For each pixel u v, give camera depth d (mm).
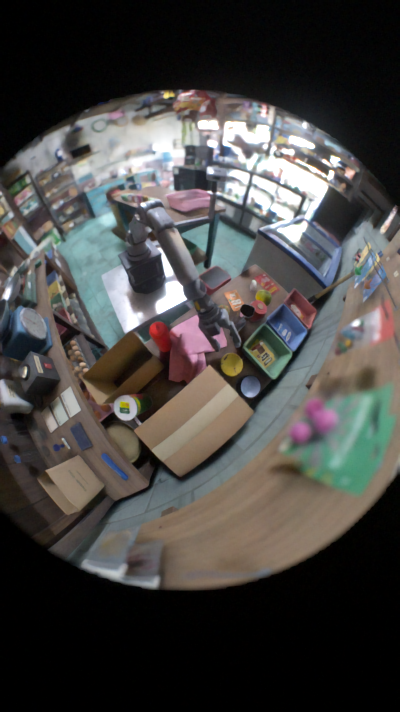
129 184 2073
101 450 387
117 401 342
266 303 589
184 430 343
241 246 1817
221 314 390
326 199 762
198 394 373
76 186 1519
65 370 479
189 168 1400
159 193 1059
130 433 705
